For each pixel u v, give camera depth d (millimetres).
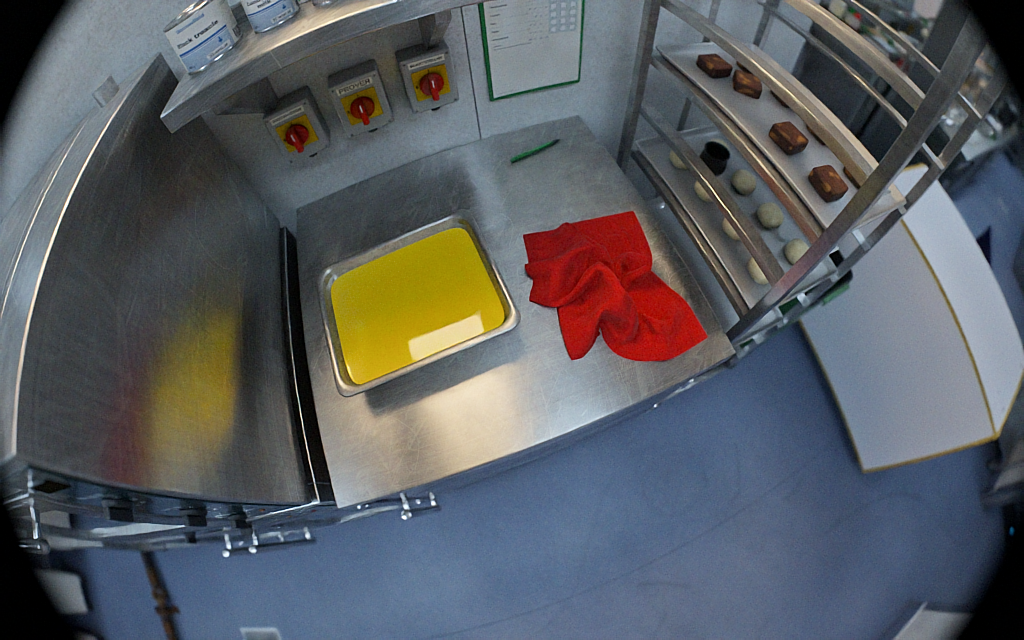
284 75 558
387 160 851
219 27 319
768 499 1277
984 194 2067
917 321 823
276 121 580
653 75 873
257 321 582
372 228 798
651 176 879
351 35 363
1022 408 946
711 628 1072
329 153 763
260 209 699
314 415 684
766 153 518
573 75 803
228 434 402
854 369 1176
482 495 1379
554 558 1263
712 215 821
